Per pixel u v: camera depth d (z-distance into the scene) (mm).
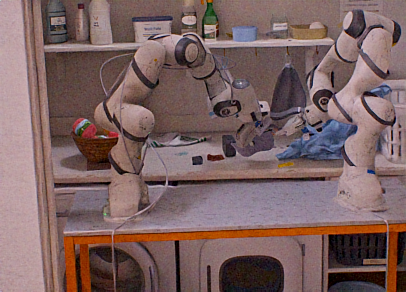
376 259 3573
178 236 2833
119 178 2955
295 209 2974
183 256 3503
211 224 2846
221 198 3112
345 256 3575
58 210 3442
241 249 3455
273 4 3923
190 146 3809
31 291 1622
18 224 1586
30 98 1533
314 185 3238
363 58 2956
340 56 3206
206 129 4060
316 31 3713
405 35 3964
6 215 1581
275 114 3750
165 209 3008
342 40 3183
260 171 3423
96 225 2864
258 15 3936
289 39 3744
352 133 3582
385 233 3529
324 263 3546
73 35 3957
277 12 3933
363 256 3569
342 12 3932
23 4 1492
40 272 1612
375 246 3550
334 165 3459
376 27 2991
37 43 1553
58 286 1682
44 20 3938
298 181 3441
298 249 3460
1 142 1544
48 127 1612
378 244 3547
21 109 1527
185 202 3078
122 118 2875
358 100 2943
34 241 1595
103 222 2891
